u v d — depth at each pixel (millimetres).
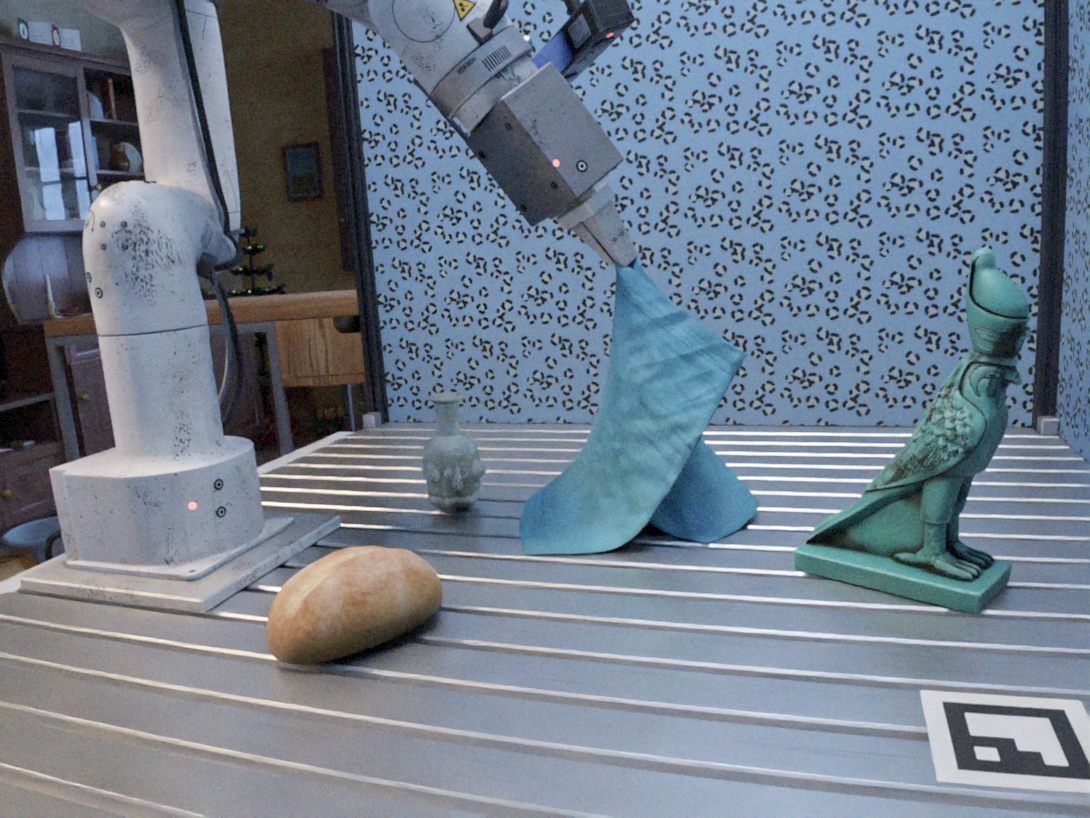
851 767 347
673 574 566
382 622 475
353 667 466
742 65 896
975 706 382
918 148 859
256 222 5191
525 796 345
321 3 579
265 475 898
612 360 625
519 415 1073
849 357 929
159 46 647
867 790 337
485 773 363
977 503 659
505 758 373
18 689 454
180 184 674
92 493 592
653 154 948
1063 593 489
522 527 670
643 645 470
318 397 5329
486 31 540
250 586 592
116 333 580
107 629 530
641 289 608
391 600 479
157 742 403
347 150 1047
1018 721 366
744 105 905
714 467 662
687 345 598
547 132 551
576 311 1018
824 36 863
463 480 715
